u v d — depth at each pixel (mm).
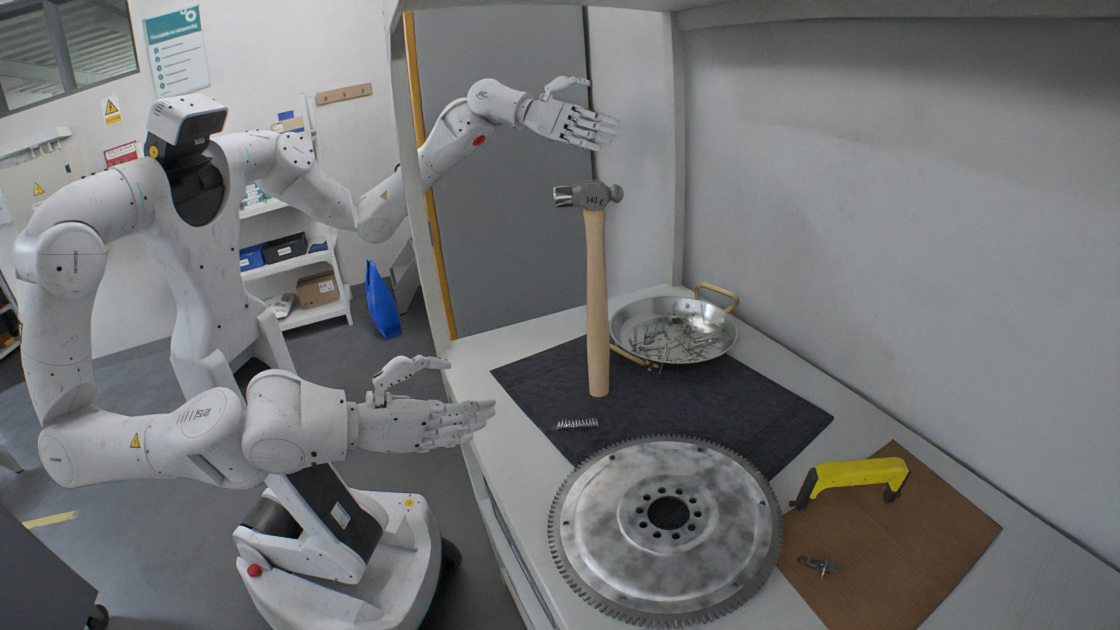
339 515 829
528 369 766
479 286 1298
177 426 342
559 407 671
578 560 424
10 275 1894
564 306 1451
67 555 1063
